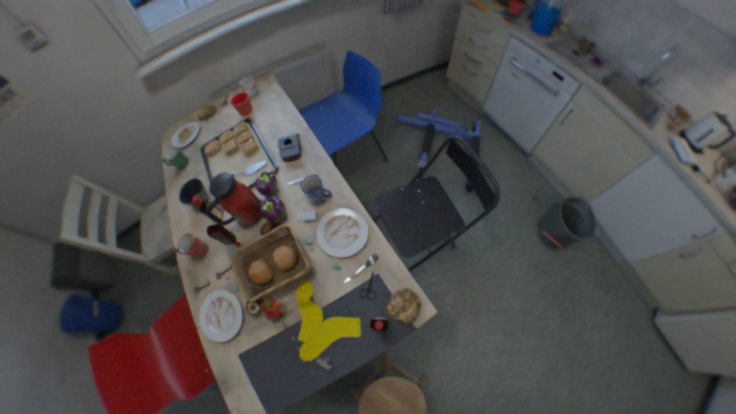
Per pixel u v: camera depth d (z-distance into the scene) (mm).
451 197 1778
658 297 1158
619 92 1216
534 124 1629
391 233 1193
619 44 1133
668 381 1014
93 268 1311
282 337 725
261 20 1218
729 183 684
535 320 1350
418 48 2114
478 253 1581
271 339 721
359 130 1485
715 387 882
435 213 1234
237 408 609
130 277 1513
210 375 870
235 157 1065
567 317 1334
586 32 1283
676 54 866
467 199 1767
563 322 1322
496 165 1899
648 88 1103
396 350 1327
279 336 726
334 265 828
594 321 1297
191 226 913
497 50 1553
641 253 1207
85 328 1063
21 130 717
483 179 999
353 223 902
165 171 1055
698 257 857
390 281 809
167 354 907
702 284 861
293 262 808
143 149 1330
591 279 1434
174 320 985
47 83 698
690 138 850
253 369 672
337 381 1247
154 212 1277
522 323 1350
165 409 1095
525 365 1226
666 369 1055
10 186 806
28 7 479
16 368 649
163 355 896
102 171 1208
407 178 1860
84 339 1126
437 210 1241
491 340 1319
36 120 749
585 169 1404
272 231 815
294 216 925
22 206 915
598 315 1311
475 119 2135
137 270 1542
